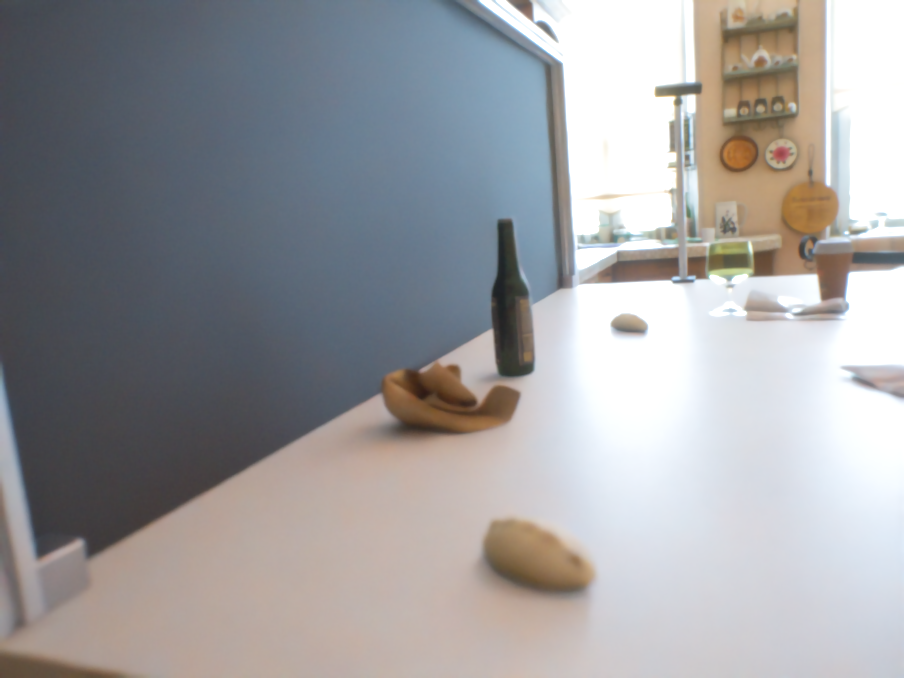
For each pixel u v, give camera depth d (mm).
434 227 1255
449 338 1311
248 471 758
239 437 755
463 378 1098
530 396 961
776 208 4064
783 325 1299
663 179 4418
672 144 4226
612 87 4540
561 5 3817
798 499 578
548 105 2047
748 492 599
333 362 933
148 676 417
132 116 628
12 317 521
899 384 861
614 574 487
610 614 440
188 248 690
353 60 997
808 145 3952
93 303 587
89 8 588
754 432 745
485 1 1410
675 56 4382
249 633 453
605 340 1301
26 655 451
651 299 1768
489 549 507
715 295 1743
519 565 479
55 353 553
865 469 626
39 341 541
